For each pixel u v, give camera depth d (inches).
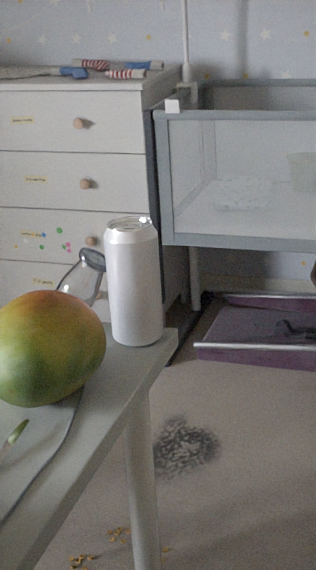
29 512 27.56
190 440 81.31
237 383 91.52
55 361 31.80
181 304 112.77
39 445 31.32
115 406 33.71
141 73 90.54
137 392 35.05
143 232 36.42
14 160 97.82
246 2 97.51
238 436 81.60
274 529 68.33
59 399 33.25
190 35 101.24
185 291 112.14
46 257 101.99
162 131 84.20
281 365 93.52
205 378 92.98
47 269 102.67
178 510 71.32
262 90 99.94
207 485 74.42
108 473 76.97
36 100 93.68
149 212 95.10
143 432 40.54
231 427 83.20
